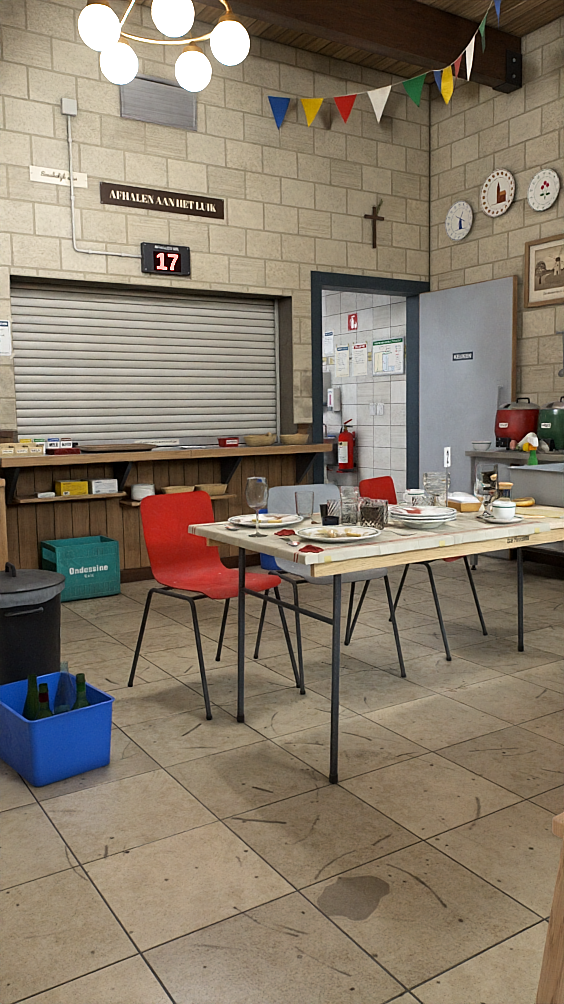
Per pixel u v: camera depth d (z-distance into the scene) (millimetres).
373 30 5013
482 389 6086
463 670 3498
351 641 3965
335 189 6100
